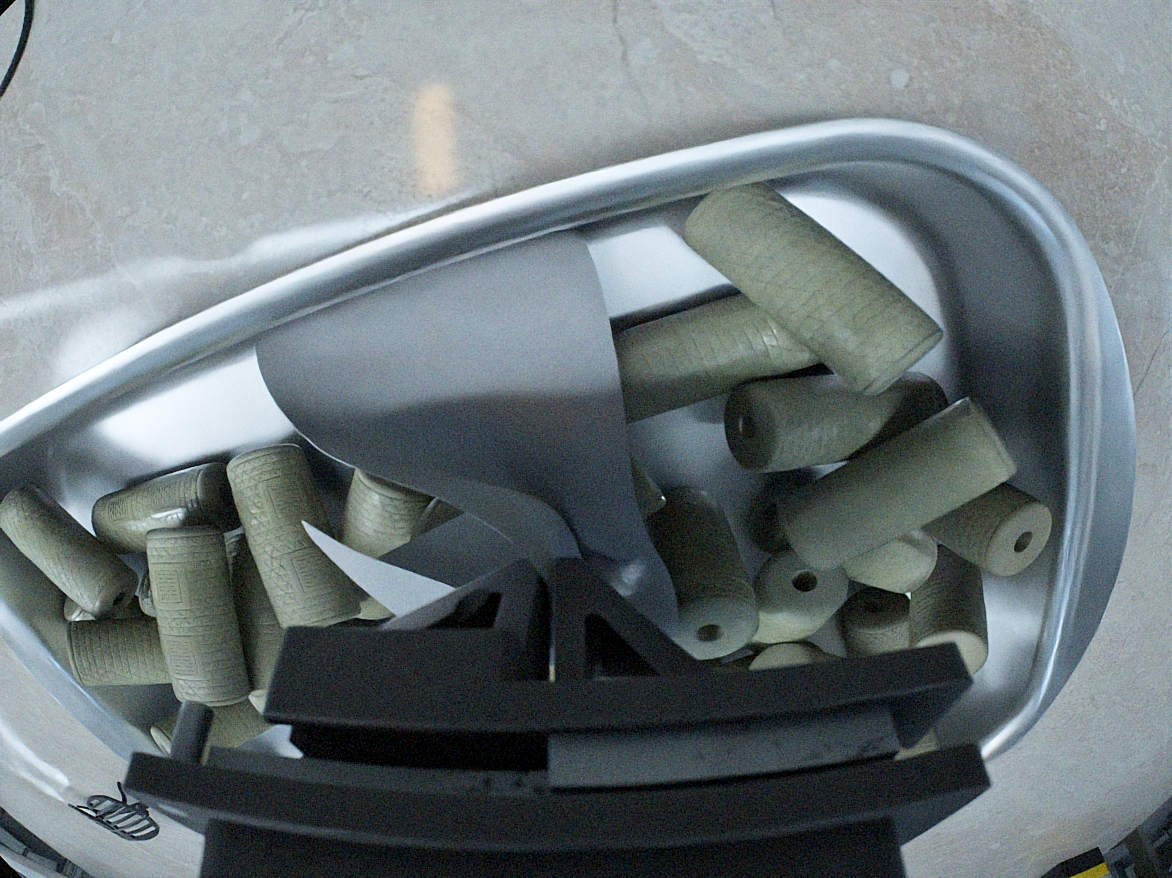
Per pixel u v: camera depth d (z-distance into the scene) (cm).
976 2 13.5
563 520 15.7
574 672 10.6
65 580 16.8
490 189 16.7
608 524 15.3
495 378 16.0
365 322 14.6
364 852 5.9
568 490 15.8
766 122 15.9
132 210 16.1
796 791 6.2
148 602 20.3
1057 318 13.1
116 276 17.1
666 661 10.7
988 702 22.2
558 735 7.3
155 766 6.2
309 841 5.9
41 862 288.7
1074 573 16.2
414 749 7.8
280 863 5.6
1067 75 14.5
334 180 16.3
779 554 18.4
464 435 16.4
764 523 20.2
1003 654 21.8
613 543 15.5
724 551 17.8
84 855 48.0
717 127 16.0
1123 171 15.9
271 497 17.8
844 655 25.3
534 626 10.6
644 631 11.3
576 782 6.7
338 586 18.1
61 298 17.3
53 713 29.3
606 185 11.1
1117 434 13.8
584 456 15.8
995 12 13.6
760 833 5.9
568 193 11.2
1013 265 13.9
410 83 15.1
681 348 16.4
